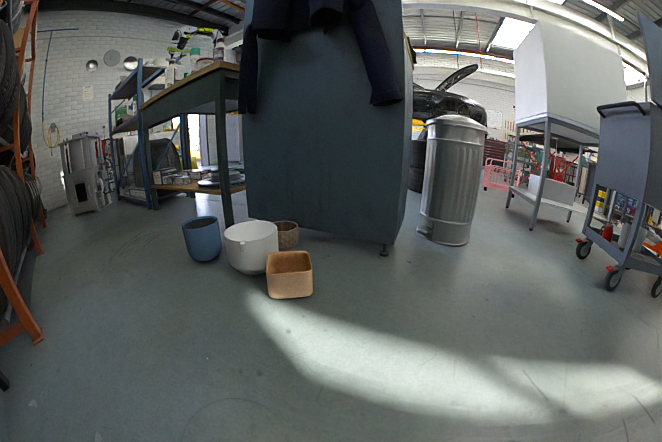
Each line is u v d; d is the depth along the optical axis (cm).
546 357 35.2
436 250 97.8
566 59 62.2
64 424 14.3
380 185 81.9
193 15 328.4
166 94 108.9
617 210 154.8
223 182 108.4
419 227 115.8
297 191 99.0
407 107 75.0
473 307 60.0
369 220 88.7
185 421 28.7
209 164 524.3
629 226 141.2
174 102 108.0
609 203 183.0
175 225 127.4
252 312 61.7
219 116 95.5
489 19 305.9
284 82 83.2
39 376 19.5
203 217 92.5
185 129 169.4
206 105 112.7
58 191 208.9
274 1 57.6
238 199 184.2
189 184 140.3
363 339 52.8
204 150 513.0
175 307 60.1
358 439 29.0
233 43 410.5
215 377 40.2
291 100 85.0
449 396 34.7
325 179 91.1
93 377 29.4
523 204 196.6
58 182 206.0
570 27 115.3
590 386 20.3
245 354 47.4
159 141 177.3
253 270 76.0
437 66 583.4
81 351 34.4
